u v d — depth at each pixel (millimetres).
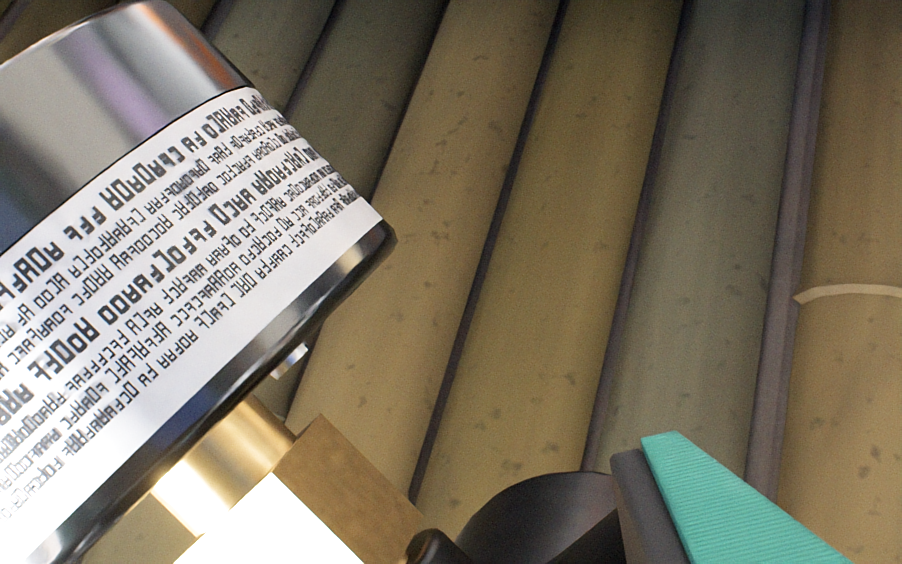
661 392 376
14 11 565
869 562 333
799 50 476
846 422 361
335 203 95
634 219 430
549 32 498
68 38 86
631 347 393
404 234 429
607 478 120
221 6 546
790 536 66
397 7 514
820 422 364
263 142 93
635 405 376
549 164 443
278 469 95
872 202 412
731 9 482
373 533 98
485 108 466
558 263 412
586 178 434
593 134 448
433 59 493
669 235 417
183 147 87
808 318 392
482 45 487
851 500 345
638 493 73
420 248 424
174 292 82
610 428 376
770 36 471
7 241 80
